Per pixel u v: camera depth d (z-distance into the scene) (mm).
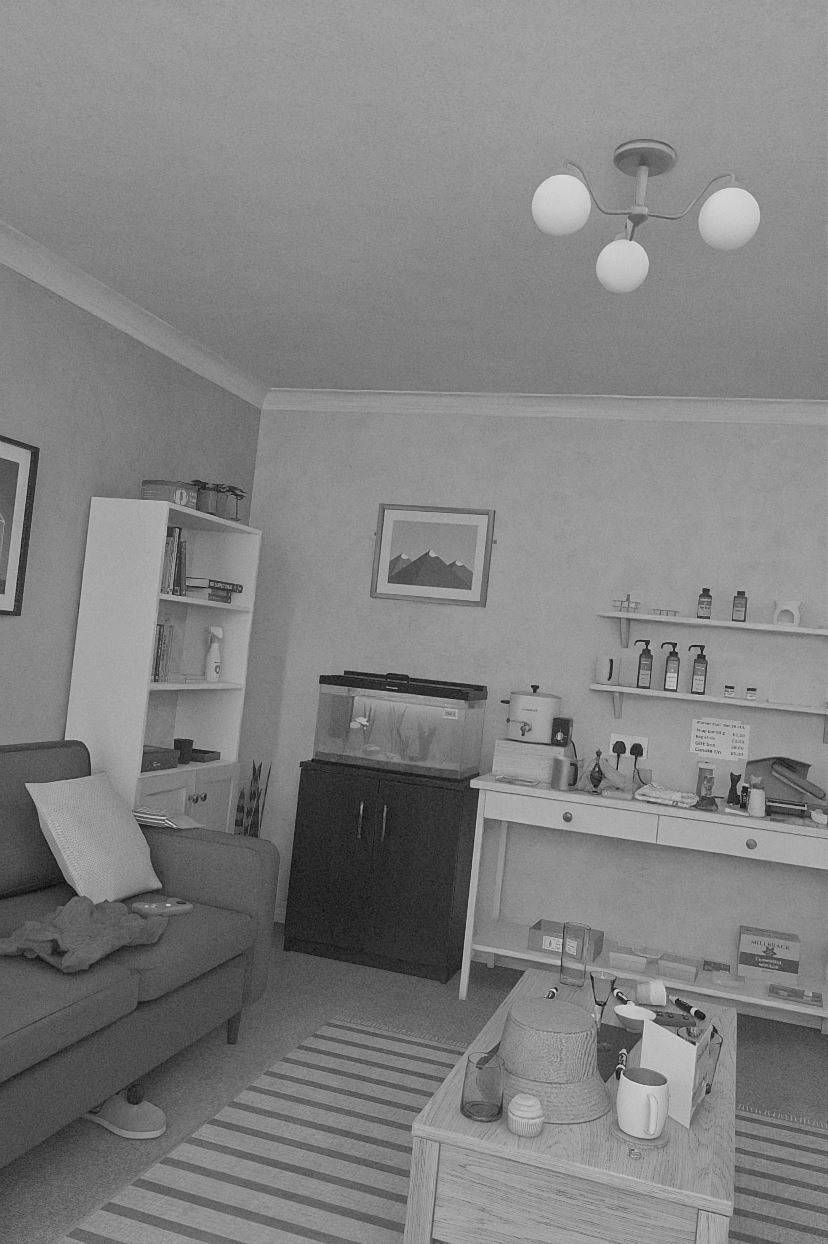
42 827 2761
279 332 3666
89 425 3447
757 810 3445
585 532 4132
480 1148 1663
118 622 3400
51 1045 2071
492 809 3666
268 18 1798
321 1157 2450
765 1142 2772
